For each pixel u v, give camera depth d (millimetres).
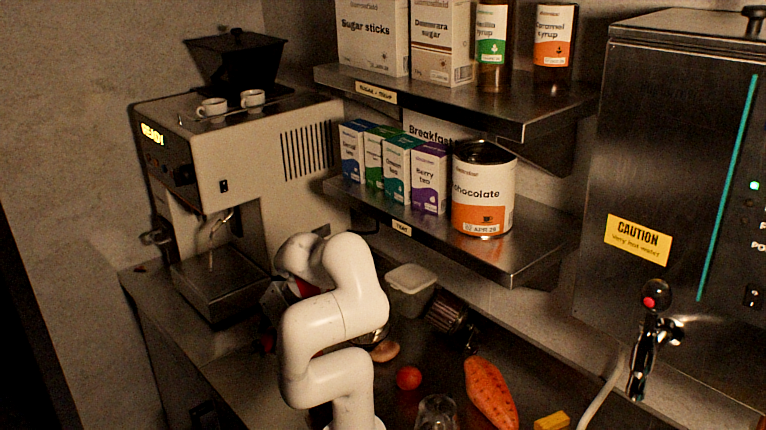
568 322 1327
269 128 1513
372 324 896
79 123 1680
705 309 833
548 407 1307
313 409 1329
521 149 1047
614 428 1247
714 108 738
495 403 1239
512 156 1105
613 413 1280
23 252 1696
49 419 2528
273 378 1424
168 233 1751
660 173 820
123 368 2030
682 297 854
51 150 1656
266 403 1351
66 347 1872
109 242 1851
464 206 1130
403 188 1266
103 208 1804
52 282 1777
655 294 782
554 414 1262
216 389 1399
